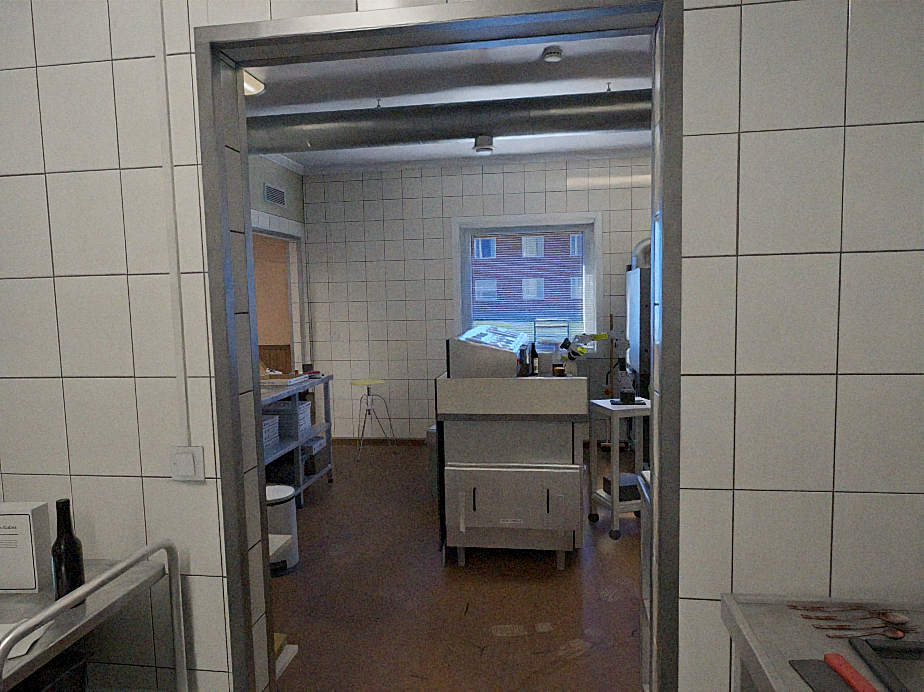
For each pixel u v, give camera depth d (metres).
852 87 1.204
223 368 1.451
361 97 3.995
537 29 1.357
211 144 1.404
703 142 1.253
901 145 1.201
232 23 1.371
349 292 6.149
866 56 1.195
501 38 1.400
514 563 3.428
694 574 1.336
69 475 1.542
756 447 1.293
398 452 5.945
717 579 1.330
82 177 1.460
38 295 1.506
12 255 1.506
